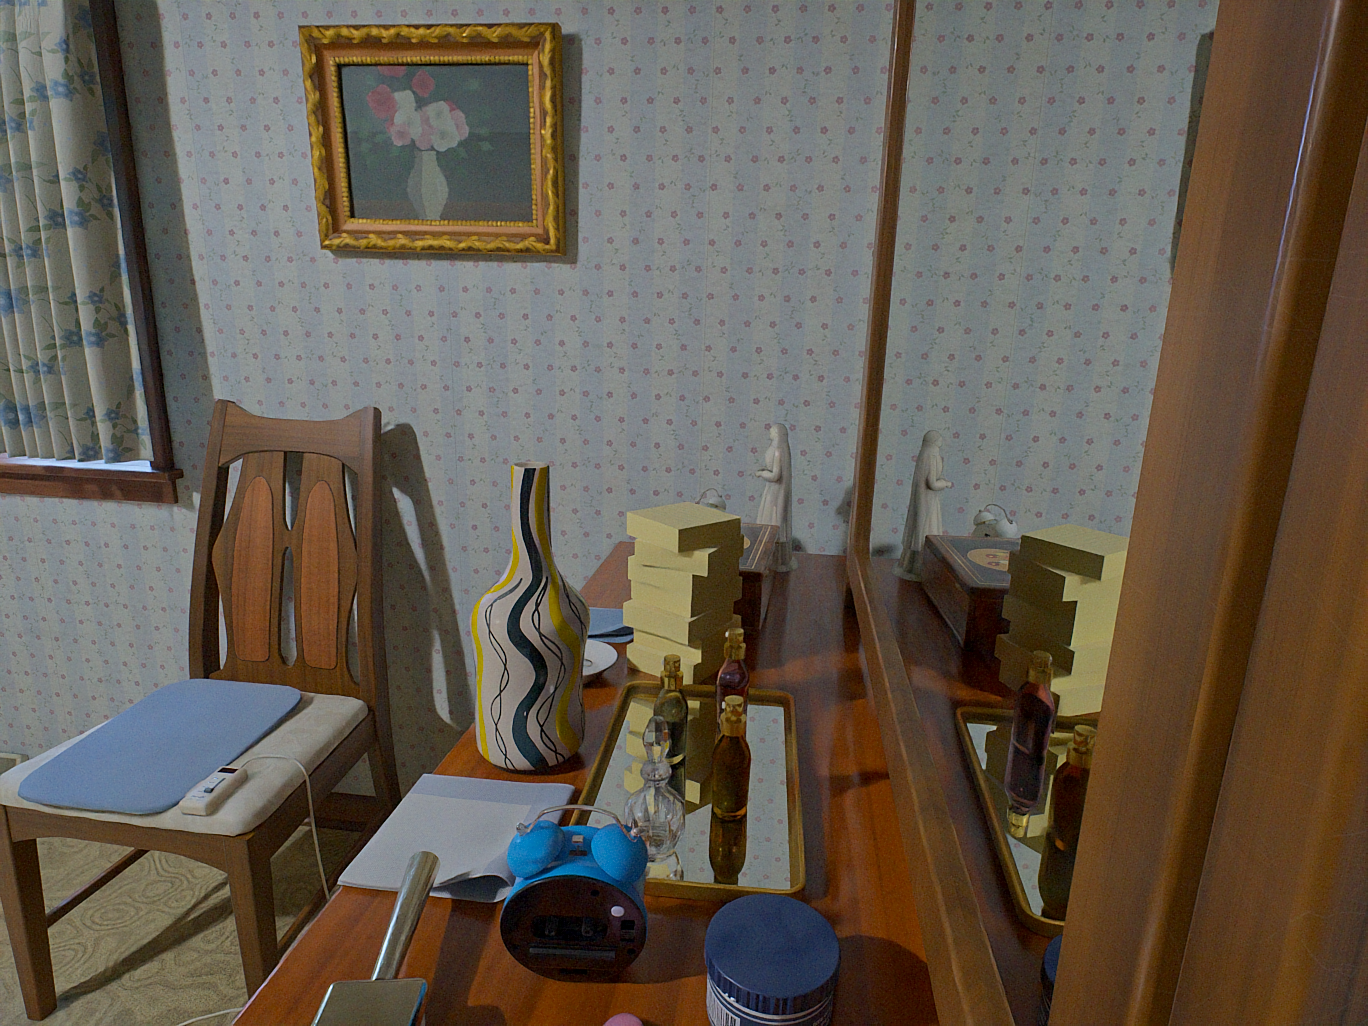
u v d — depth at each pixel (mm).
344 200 1563
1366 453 142
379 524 1613
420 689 1828
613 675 990
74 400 1547
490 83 1481
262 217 1614
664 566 956
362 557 1589
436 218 1562
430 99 1502
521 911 508
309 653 1644
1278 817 160
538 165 1499
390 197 1562
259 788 1282
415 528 1734
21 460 1796
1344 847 146
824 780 778
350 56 1488
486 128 1504
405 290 1613
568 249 1553
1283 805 159
